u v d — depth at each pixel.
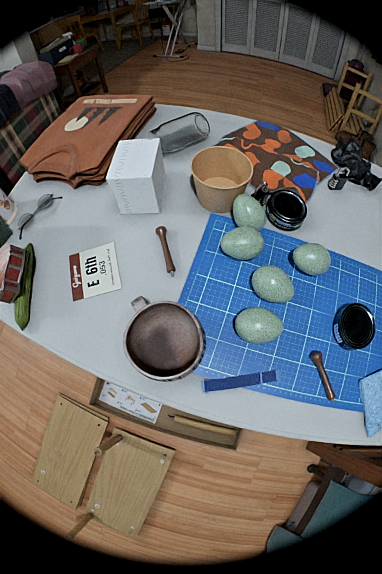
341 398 0.369
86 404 1.055
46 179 0.590
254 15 1.747
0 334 1.193
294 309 0.439
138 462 0.907
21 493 0.819
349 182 0.551
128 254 0.498
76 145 0.559
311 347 0.411
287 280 0.404
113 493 0.838
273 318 0.382
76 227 0.530
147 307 0.374
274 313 0.396
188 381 0.406
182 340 0.423
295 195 0.497
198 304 0.452
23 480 0.860
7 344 1.171
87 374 1.111
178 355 0.414
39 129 1.510
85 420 0.997
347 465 0.561
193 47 2.519
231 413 0.382
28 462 0.913
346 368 0.389
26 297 0.450
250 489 0.861
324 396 0.375
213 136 0.619
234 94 1.903
